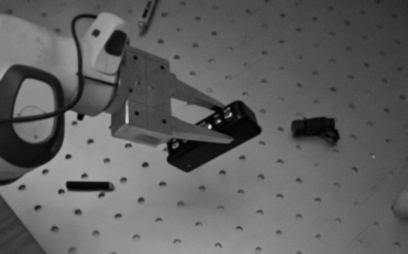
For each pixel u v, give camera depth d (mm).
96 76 633
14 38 575
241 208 951
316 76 1073
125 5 1113
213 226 934
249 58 1080
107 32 630
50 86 585
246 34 1103
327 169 993
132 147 984
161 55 1069
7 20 579
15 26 580
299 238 936
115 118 692
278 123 1024
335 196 972
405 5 1164
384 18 1145
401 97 1077
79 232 914
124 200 942
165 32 1092
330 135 987
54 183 946
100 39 635
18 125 561
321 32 1118
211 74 1058
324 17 1135
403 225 958
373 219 959
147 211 937
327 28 1124
